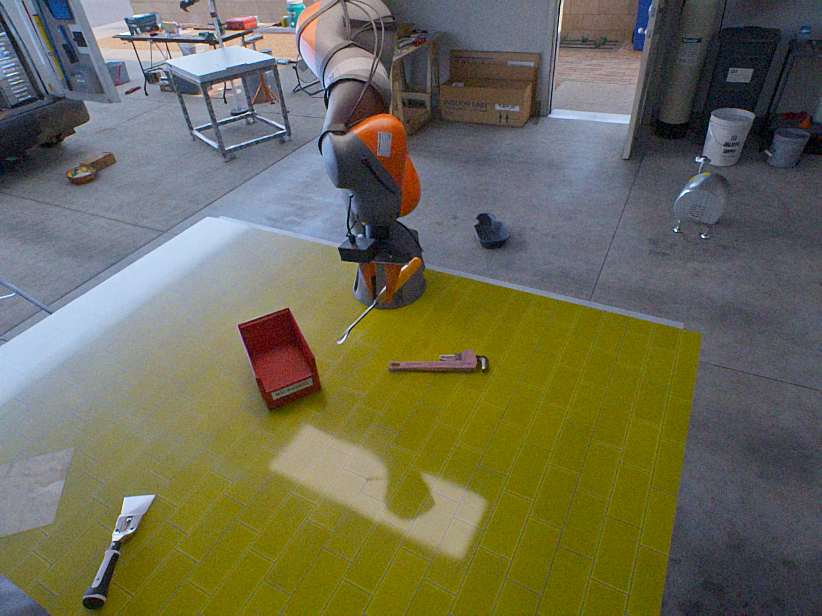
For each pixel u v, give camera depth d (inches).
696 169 163.60
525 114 202.70
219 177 186.35
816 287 114.47
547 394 51.70
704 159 133.95
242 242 79.86
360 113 42.16
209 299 68.69
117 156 210.72
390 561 39.85
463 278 68.19
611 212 146.55
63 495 46.64
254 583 39.30
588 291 119.29
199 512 44.31
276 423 51.34
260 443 49.56
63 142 229.43
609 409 49.68
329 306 65.58
